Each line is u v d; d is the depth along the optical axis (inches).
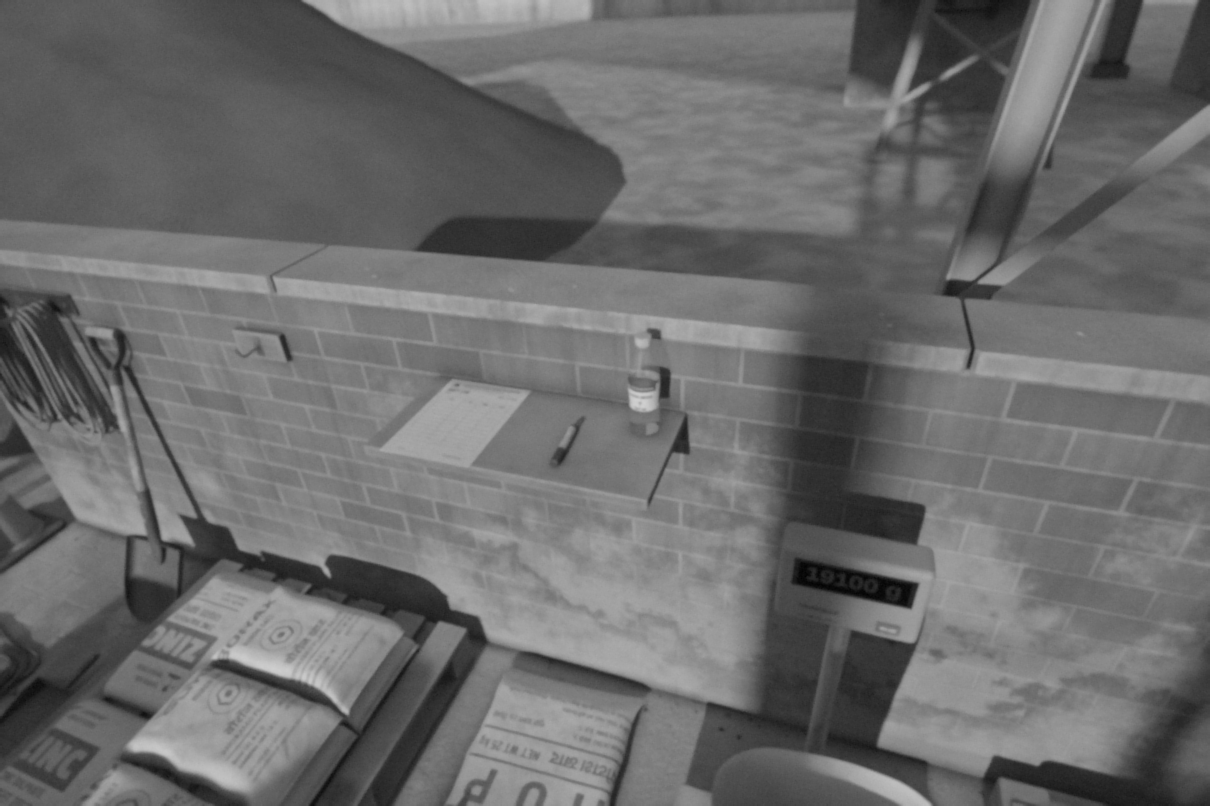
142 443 89.67
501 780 68.12
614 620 74.85
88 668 83.07
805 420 53.32
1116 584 51.49
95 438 93.39
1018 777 66.29
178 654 76.27
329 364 68.78
